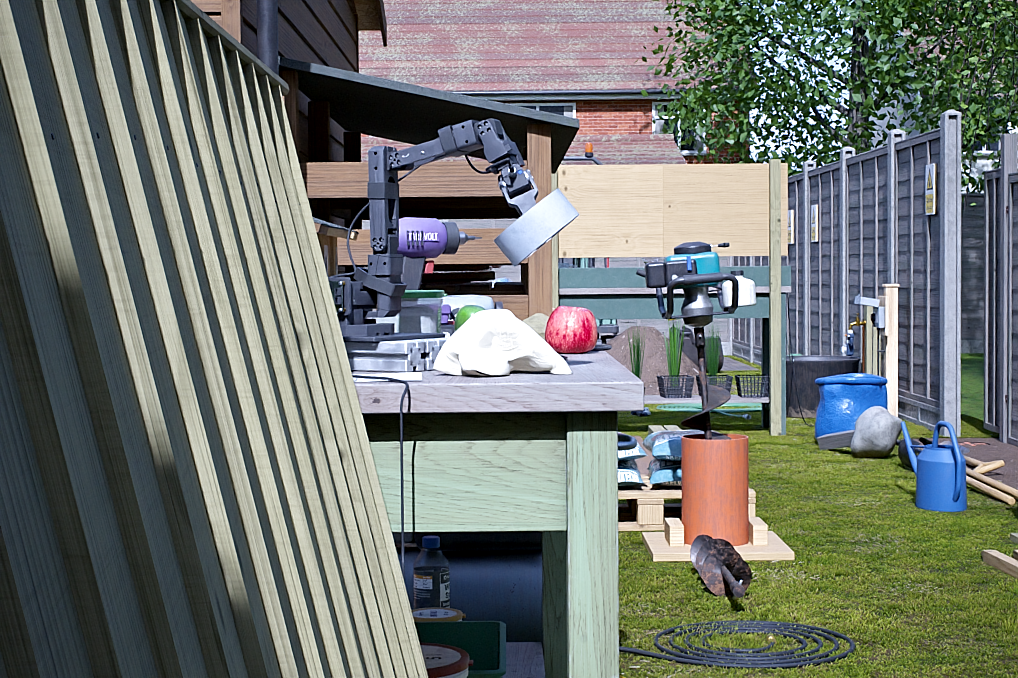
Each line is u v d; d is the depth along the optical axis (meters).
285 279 1.616
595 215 10.142
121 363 0.880
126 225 0.968
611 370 2.302
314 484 1.421
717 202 10.140
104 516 0.771
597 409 2.075
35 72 0.829
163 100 1.204
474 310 2.727
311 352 1.619
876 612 4.975
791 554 5.869
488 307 3.573
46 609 0.647
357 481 1.727
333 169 4.373
